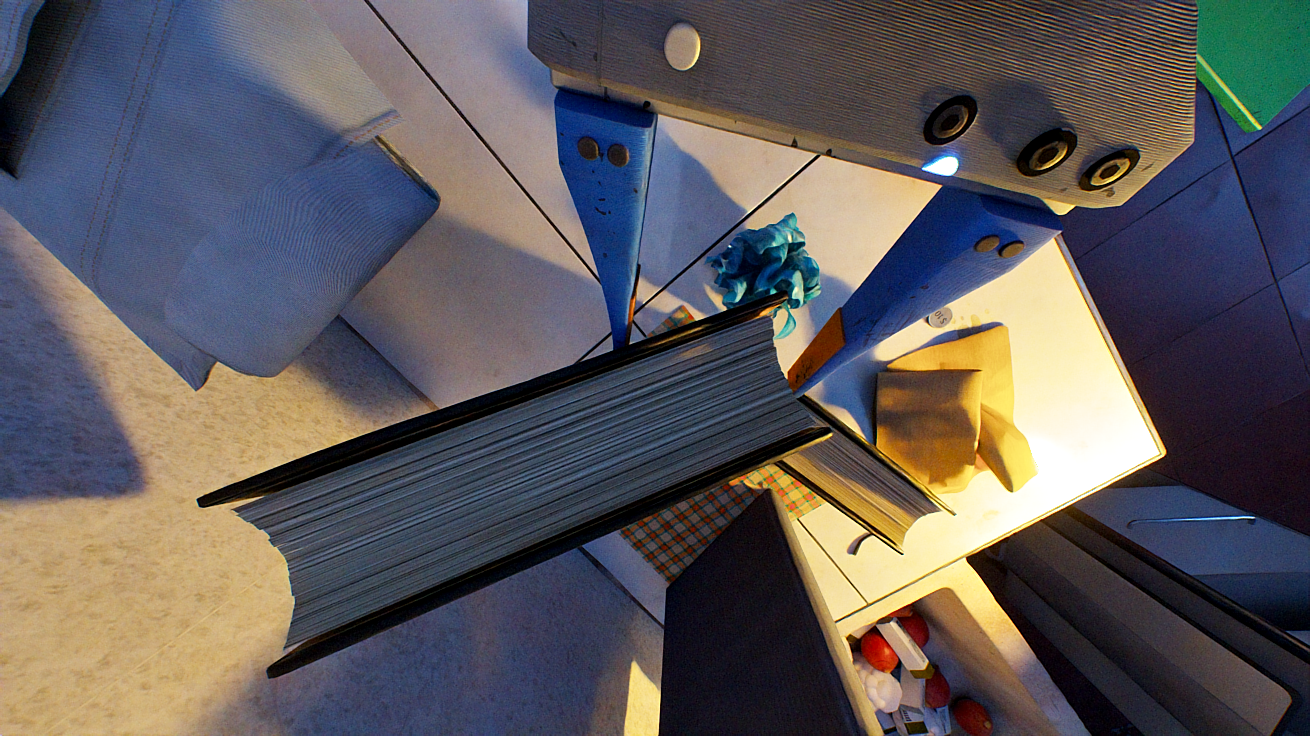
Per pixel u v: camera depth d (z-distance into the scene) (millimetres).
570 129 76
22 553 188
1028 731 827
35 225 177
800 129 68
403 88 363
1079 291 392
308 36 153
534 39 63
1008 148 67
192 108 151
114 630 196
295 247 182
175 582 222
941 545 497
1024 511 476
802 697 268
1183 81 58
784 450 138
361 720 248
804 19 56
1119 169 68
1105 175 69
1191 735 818
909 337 415
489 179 384
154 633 205
